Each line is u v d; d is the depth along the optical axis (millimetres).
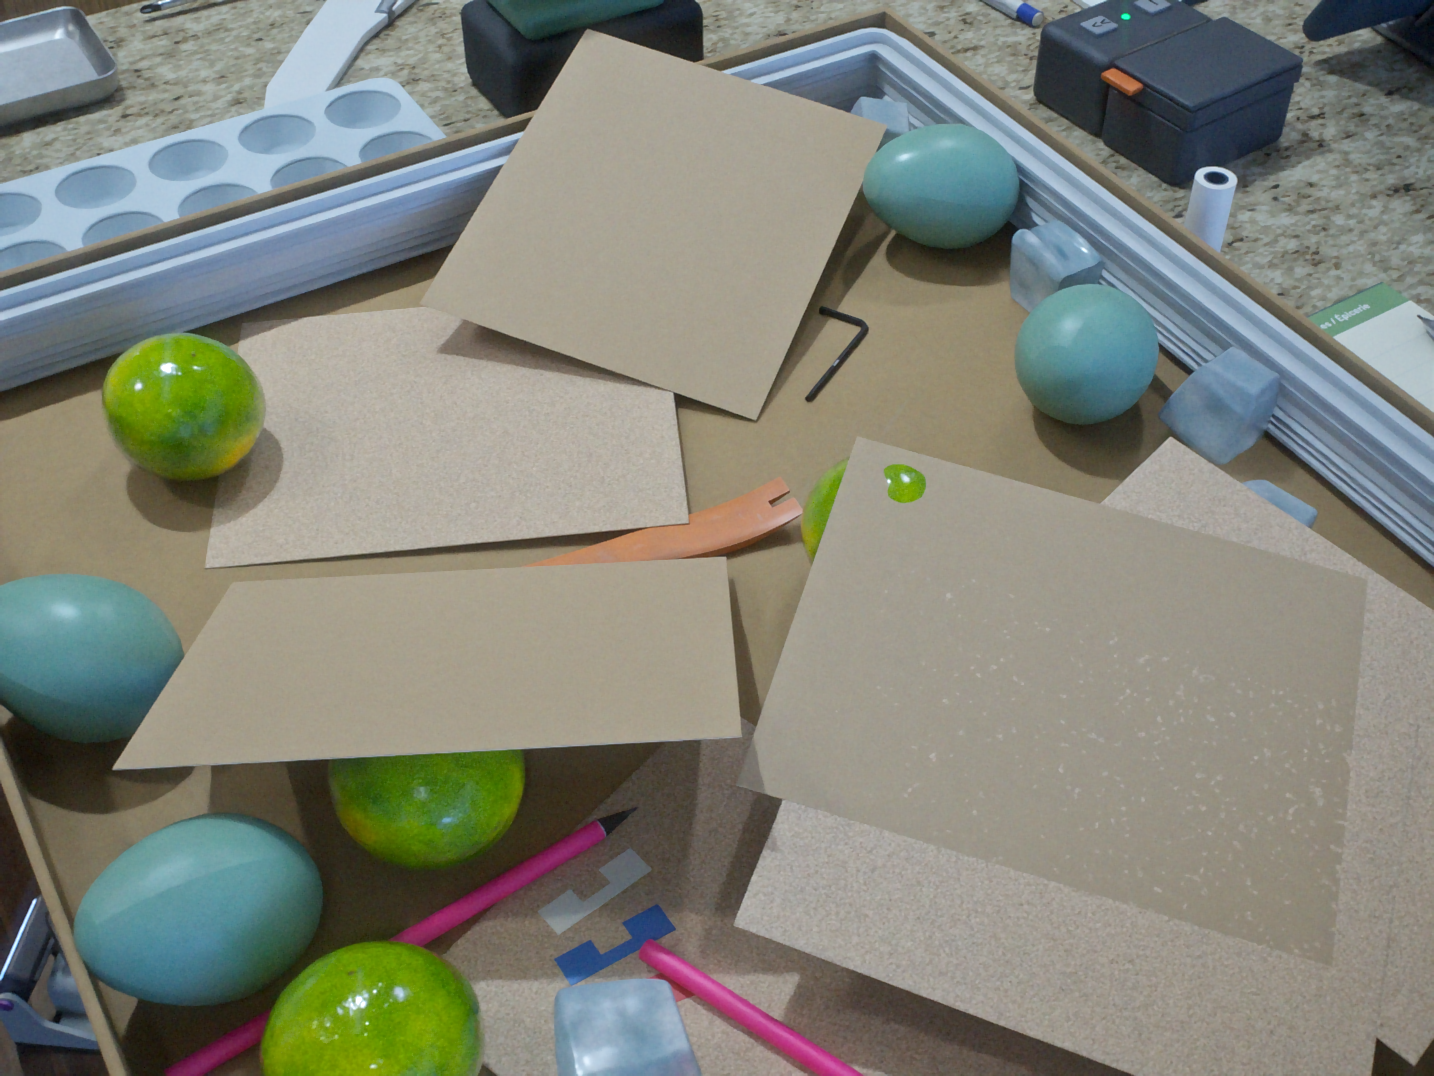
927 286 843
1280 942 555
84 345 790
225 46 1015
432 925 580
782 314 804
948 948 545
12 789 572
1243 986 545
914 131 834
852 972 575
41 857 554
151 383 706
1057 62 941
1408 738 607
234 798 627
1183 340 789
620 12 935
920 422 772
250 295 818
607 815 620
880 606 624
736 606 693
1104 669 615
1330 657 626
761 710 656
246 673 612
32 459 755
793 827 567
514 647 623
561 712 571
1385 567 709
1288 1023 538
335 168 886
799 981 573
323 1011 502
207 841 541
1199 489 670
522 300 796
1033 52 1009
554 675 599
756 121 867
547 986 572
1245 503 667
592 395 776
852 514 649
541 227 820
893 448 671
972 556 641
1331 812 586
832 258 859
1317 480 745
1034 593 633
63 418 774
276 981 574
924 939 547
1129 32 933
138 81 987
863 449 669
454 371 791
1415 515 703
